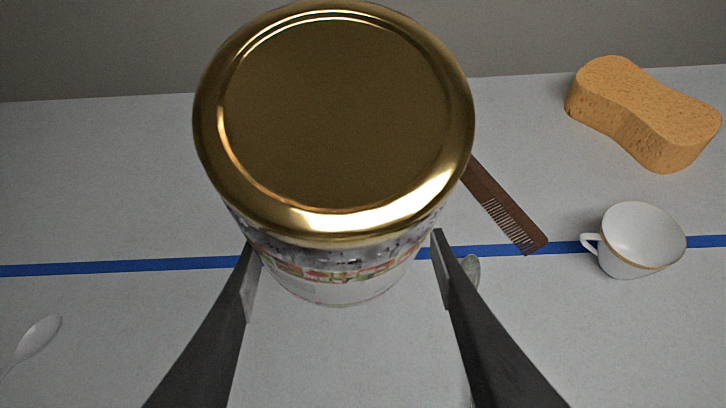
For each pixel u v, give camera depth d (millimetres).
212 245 584
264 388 478
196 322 524
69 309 540
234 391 477
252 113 136
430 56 145
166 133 708
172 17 903
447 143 134
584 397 459
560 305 517
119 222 612
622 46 974
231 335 143
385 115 138
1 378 488
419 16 910
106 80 1023
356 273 159
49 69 997
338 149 133
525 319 509
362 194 128
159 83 1032
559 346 490
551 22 925
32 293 555
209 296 542
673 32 948
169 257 576
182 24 916
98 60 981
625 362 477
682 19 925
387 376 479
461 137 135
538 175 628
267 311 528
